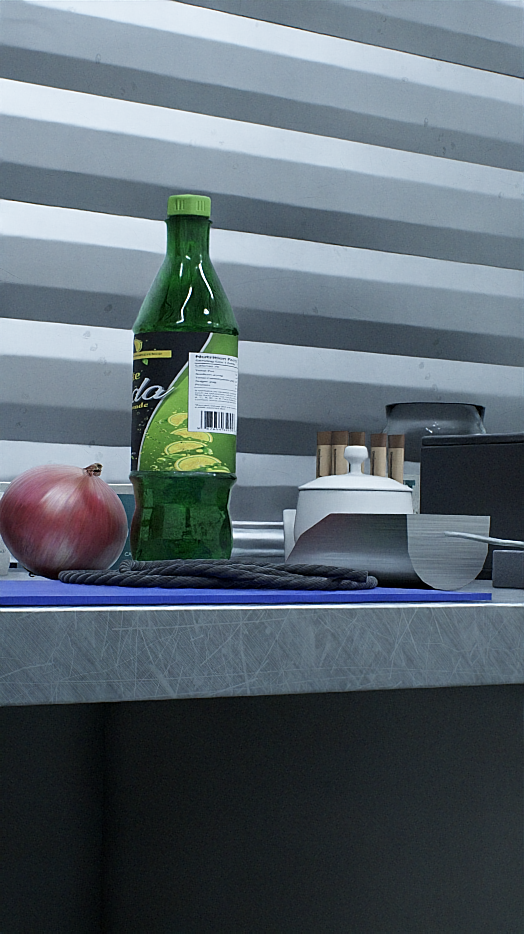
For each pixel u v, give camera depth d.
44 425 1.489
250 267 1.619
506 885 1.210
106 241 1.534
